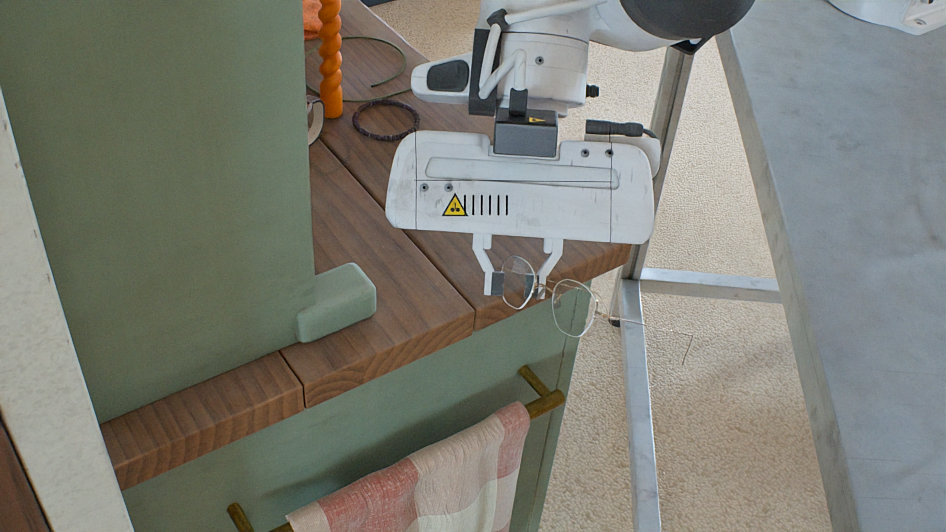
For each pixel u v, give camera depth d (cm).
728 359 198.3
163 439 69.2
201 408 71.5
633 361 177.7
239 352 73.6
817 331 83.2
